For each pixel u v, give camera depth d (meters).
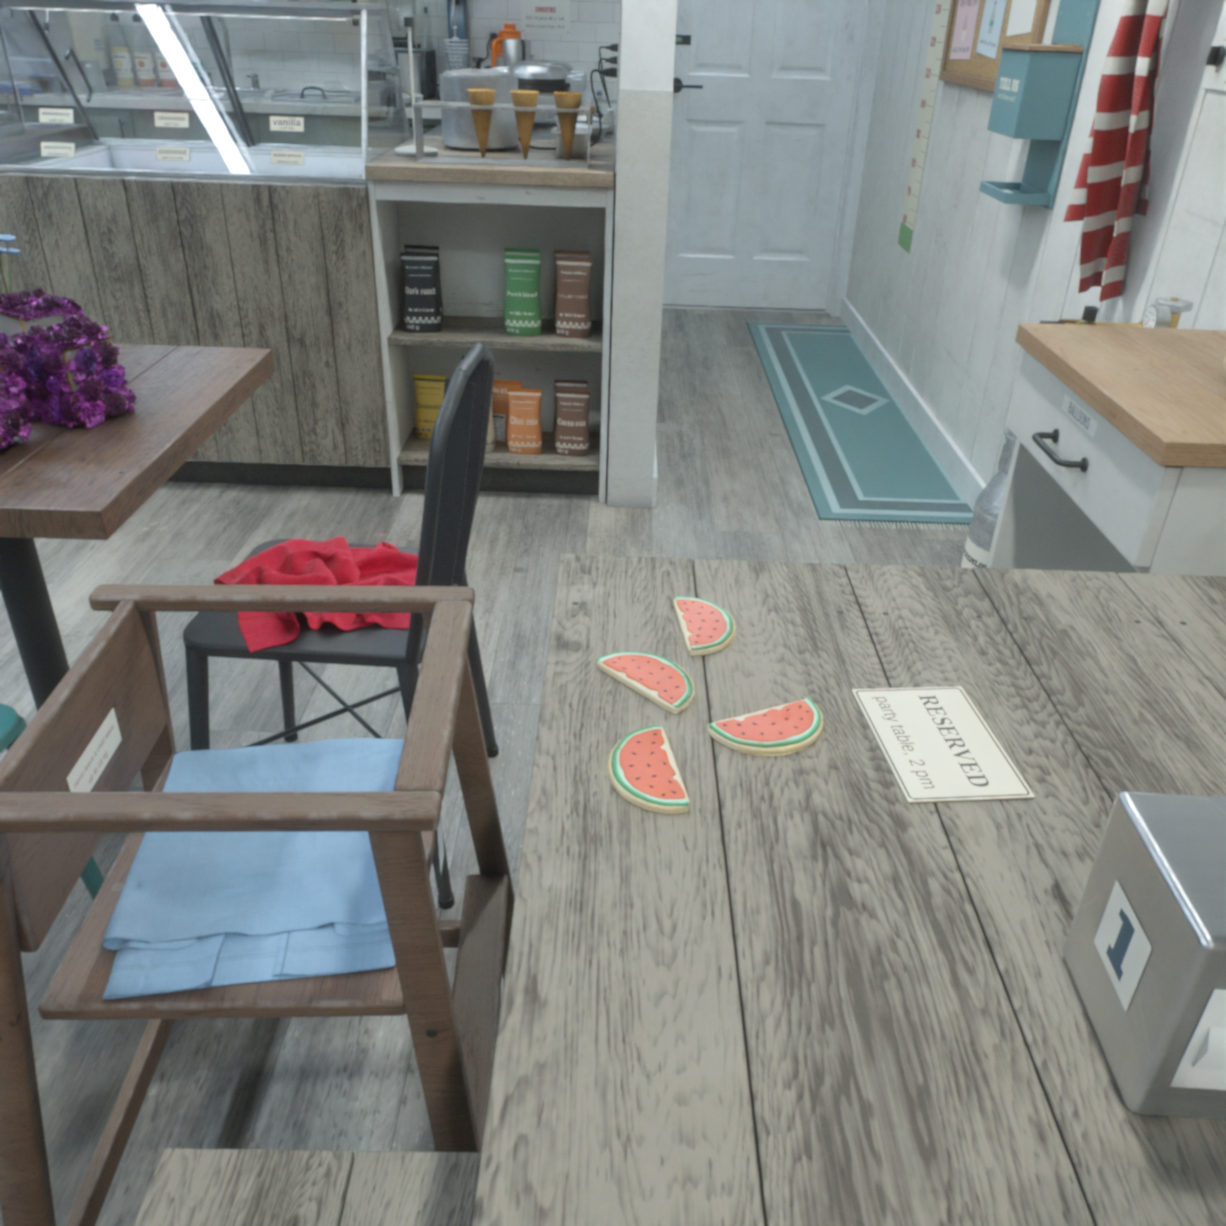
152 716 1.131
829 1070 0.586
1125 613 1.054
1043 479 1.725
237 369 1.656
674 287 5.117
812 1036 0.605
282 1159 0.836
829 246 5.011
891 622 1.024
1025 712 0.897
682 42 4.583
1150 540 1.251
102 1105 1.363
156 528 2.840
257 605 1.092
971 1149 0.548
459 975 1.219
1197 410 1.276
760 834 0.753
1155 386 1.357
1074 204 2.205
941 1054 0.597
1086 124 2.452
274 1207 0.803
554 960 0.647
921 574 1.115
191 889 1.014
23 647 1.641
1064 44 2.554
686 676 0.915
